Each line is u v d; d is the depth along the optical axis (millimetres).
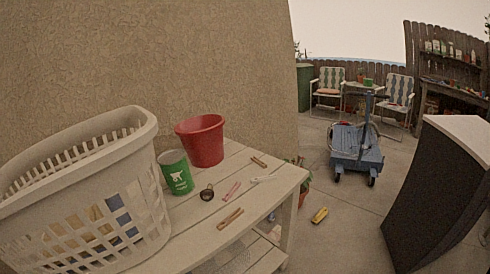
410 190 566
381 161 1169
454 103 1150
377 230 784
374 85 2138
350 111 2804
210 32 649
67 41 308
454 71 999
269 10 827
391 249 587
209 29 642
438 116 449
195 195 439
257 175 485
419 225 421
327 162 1634
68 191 128
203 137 496
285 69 1023
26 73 222
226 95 782
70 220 253
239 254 651
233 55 753
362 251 696
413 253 383
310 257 784
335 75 2890
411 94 1508
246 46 788
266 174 483
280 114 1083
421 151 512
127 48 462
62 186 116
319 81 2953
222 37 692
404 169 1199
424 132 491
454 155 282
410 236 462
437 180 372
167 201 416
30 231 76
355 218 946
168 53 565
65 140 344
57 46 287
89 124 395
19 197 68
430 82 1211
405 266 395
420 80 1583
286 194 402
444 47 968
